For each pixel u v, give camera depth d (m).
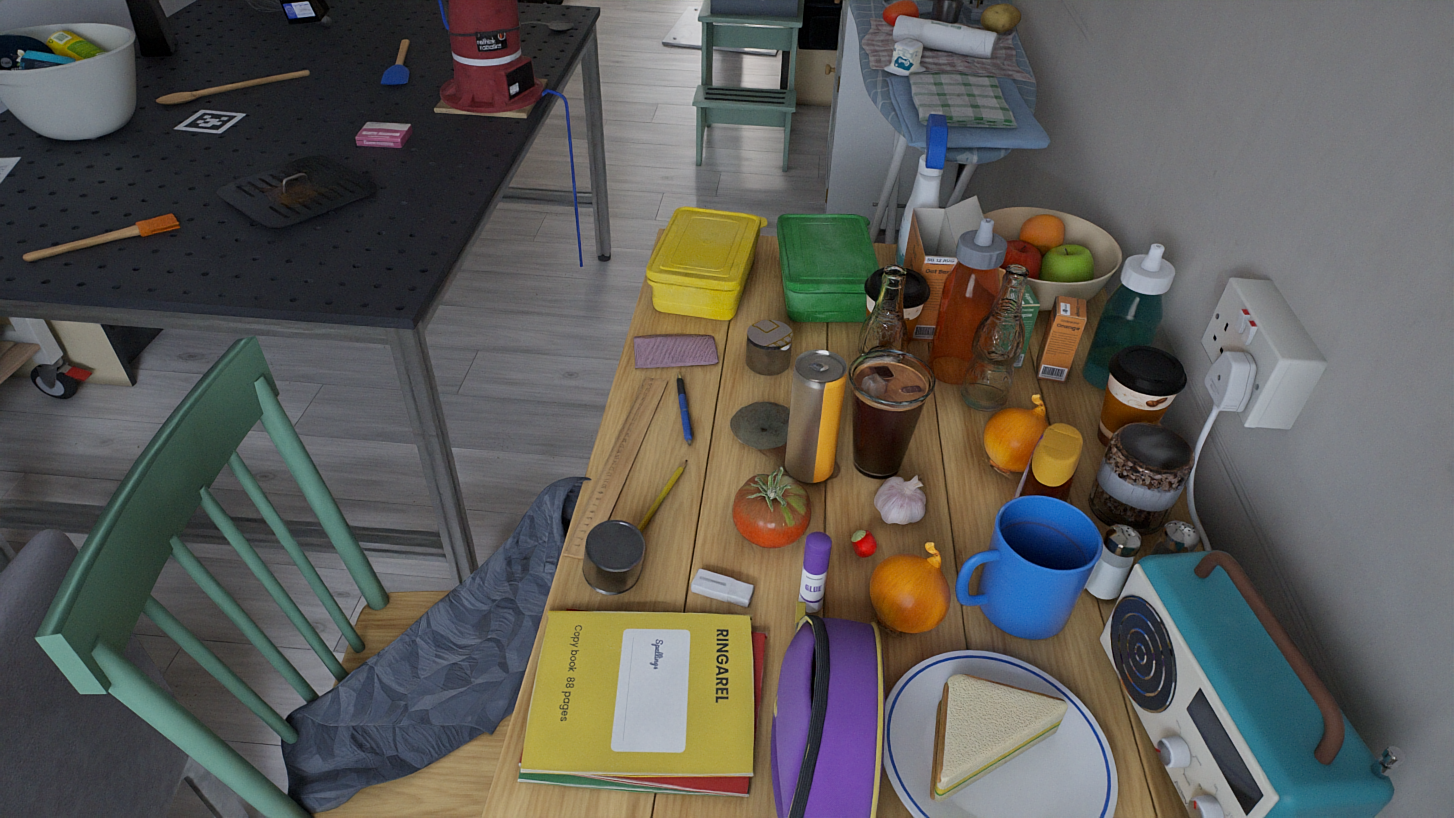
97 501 2.021
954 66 1.782
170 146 1.704
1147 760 0.808
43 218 1.494
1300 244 0.915
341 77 1.980
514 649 1.135
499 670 1.136
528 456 2.160
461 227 1.509
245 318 1.349
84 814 1.027
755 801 0.770
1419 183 0.753
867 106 2.638
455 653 1.085
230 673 0.958
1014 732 0.768
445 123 1.817
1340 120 0.867
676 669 0.848
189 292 1.353
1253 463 0.969
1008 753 0.779
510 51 1.821
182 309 1.335
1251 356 0.904
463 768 1.099
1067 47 1.774
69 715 1.007
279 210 1.507
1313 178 0.903
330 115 1.830
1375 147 0.813
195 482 0.948
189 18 2.228
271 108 1.847
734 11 3.161
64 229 1.470
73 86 1.611
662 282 1.277
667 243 1.331
